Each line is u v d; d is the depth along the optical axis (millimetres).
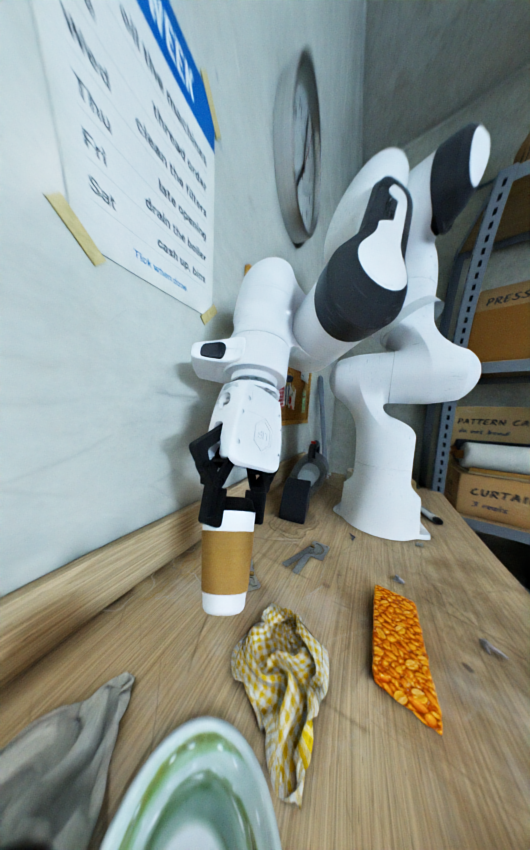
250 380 271
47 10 233
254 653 237
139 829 153
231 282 463
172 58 328
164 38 319
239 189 462
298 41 612
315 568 366
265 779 175
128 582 306
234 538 238
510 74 1196
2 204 204
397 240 269
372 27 1048
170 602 292
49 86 229
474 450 973
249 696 203
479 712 225
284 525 493
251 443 257
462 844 171
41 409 227
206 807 160
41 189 223
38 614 231
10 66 214
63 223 234
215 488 239
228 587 225
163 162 318
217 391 455
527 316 883
